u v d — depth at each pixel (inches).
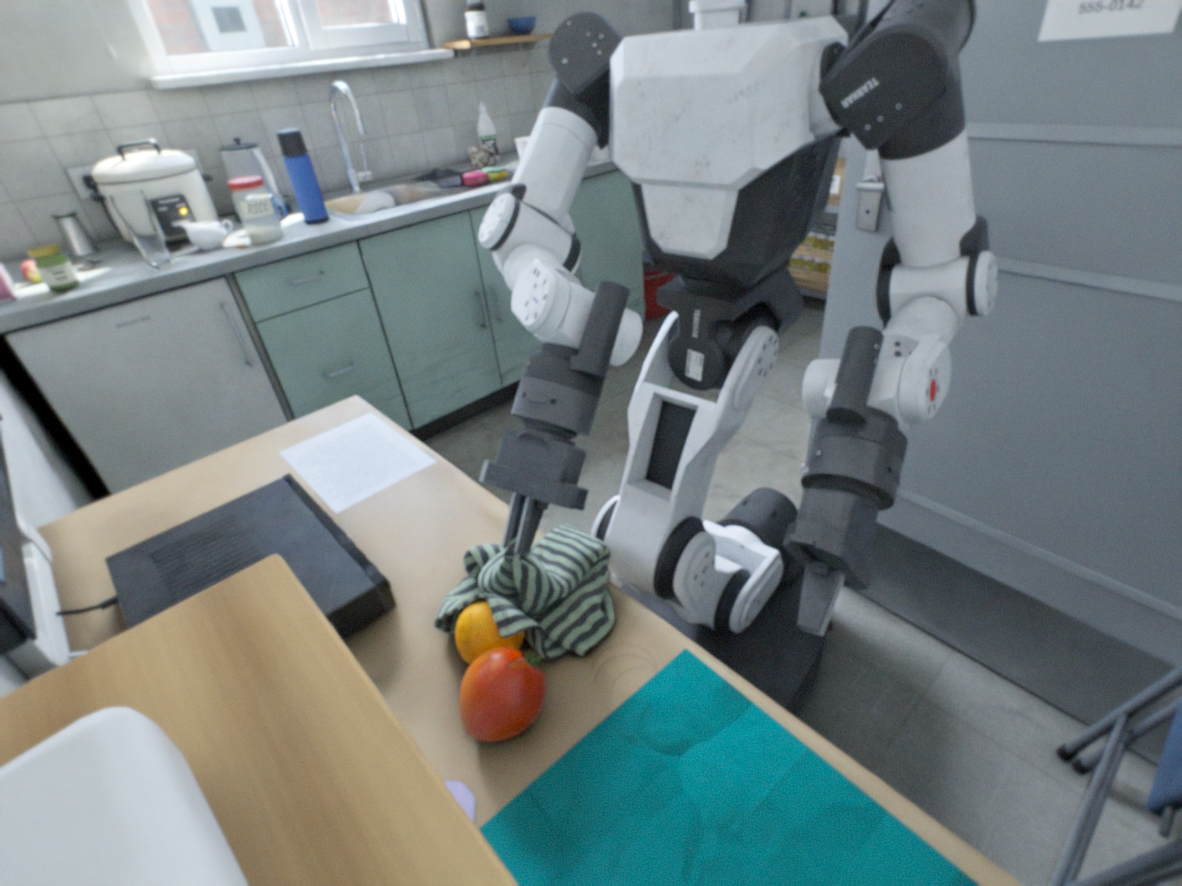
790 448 86.07
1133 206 35.06
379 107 93.91
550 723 23.43
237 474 39.44
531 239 32.48
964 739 50.56
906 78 24.36
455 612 28.09
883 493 22.51
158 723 6.09
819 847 19.22
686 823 20.09
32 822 4.04
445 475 37.49
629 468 38.58
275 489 34.19
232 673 6.51
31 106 69.28
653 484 39.80
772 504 55.57
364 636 27.65
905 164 27.25
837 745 50.94
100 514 37.03
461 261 85.88
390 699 24.86
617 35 32.55
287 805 5.31
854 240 48.20
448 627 27.36
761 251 31.54
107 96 73.14
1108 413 40.18
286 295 71.85
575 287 25.10
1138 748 48.14
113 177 67.57
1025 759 48.90
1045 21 34.61
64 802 4.13
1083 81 34.47
